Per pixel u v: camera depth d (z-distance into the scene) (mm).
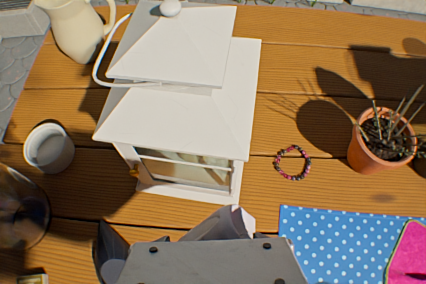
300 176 517
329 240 469
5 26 1687
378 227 475
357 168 507
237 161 355
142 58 270
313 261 455
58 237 479
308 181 519
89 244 474
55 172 527
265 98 600
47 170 512
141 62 271
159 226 496
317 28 692
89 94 615
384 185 510
